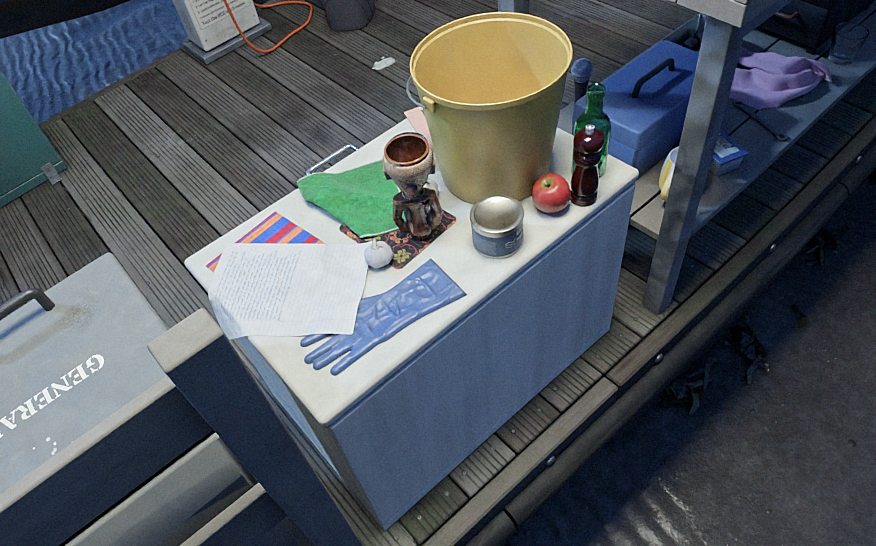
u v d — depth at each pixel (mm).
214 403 613
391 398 1070
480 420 1386
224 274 1189
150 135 2437
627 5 2527
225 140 2349
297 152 2246
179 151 2347
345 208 1235
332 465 1446
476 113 1012
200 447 782
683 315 1612
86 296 938
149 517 790
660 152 1563
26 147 2239
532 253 1120
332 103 2397
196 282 1928
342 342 1048
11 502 570
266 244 1223
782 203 1789
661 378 1594
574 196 1162
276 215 1271
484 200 1117
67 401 825
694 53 1601
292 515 837
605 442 1537
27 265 2083
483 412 1372
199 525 877
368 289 1120
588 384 1531
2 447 795
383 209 1225
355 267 1156
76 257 2070
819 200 1847
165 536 838
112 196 2239
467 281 1099
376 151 1353
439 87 1205
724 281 1657
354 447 1080
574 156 1100
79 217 2194
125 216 2161
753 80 1729
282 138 2308
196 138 2382
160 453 666
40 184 2349
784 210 1774
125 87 2686
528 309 1229
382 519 1333
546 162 1170
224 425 641
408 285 1102
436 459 1345
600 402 1498
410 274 1118
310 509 861
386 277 1131
